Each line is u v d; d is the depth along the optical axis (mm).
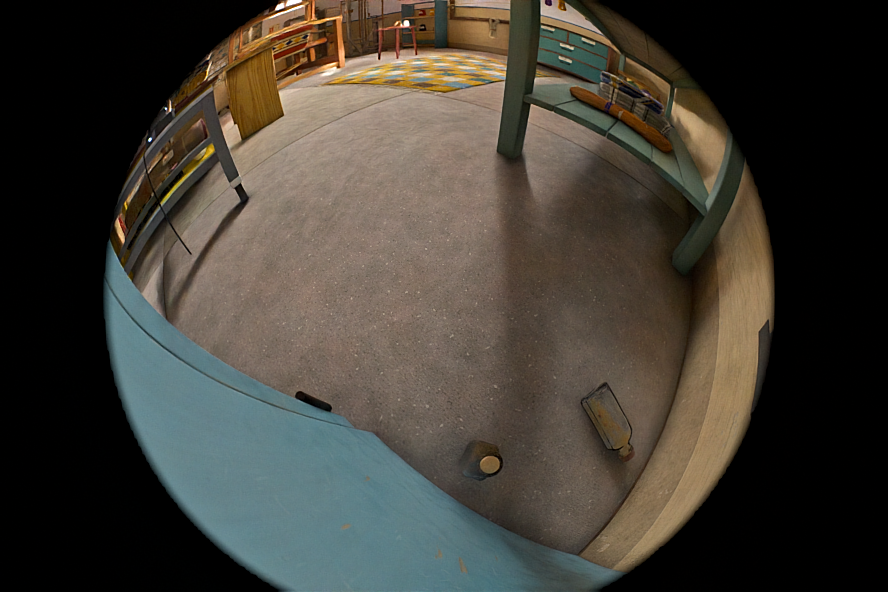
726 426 103
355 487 106
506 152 630
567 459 289
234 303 414
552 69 2015
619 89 535
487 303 416
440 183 571
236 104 696
